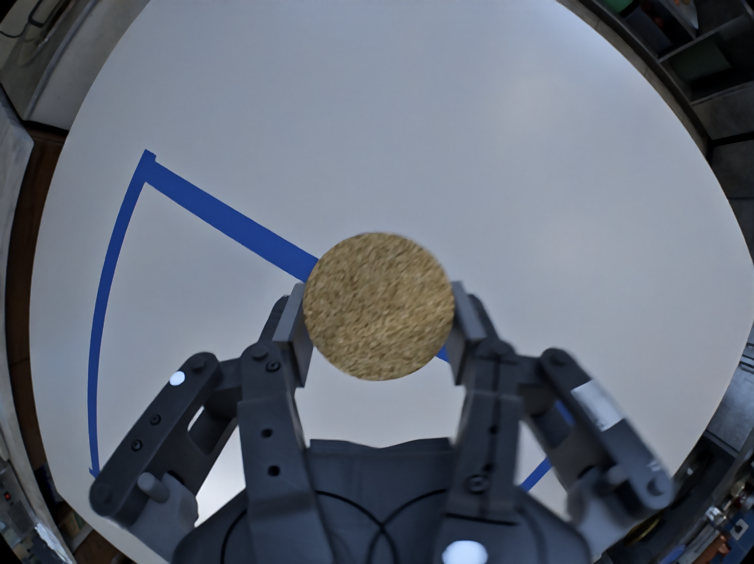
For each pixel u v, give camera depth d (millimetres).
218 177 262
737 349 298
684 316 285
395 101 254
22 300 305
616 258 274
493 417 56
